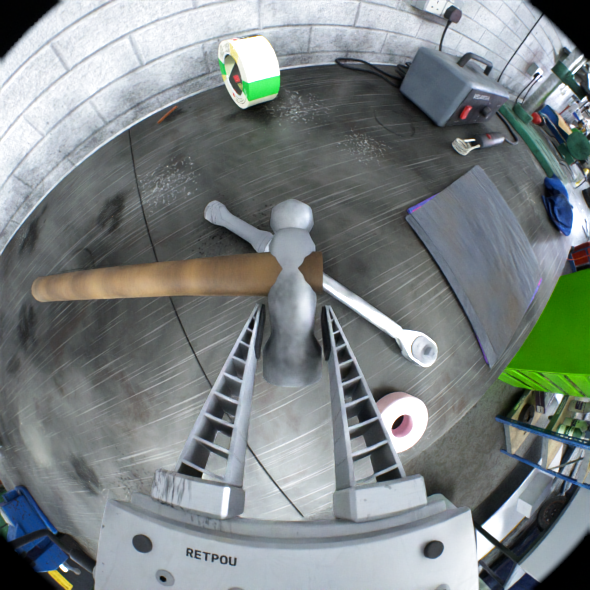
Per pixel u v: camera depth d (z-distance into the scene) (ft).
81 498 0.525
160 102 0.901
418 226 0.832
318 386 0.732
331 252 0.805
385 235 0.830
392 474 0.184
